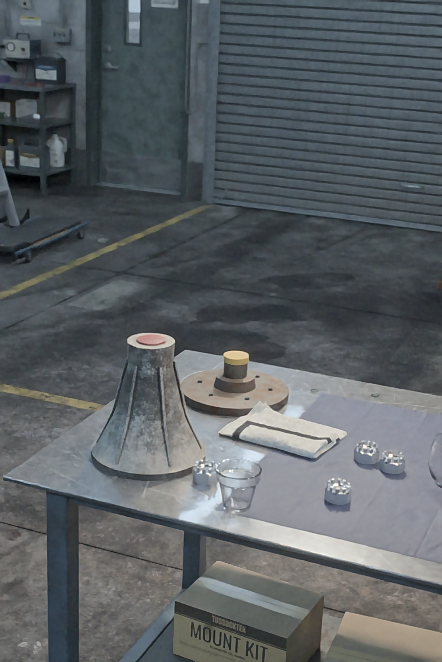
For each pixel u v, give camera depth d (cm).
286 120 839.7
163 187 919.9
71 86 899.4
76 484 209.7
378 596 334.5
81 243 739.3
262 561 351.5
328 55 811.8
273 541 191.9
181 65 882.6
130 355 213.9
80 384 492.3
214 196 879.7
